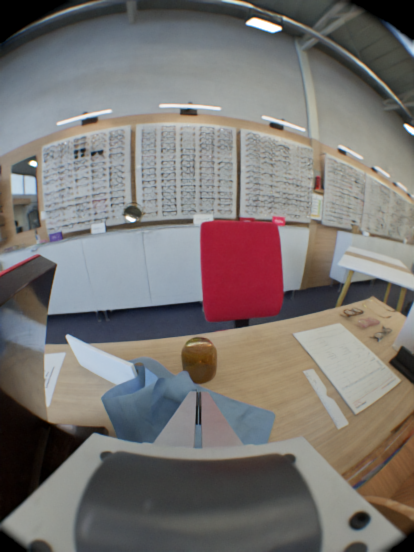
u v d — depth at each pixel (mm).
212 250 910
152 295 1747
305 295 2328
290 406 291
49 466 124
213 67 1076
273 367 393
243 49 949
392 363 317
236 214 1893
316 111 1422
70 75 719
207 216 1608
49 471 116
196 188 1587
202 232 901
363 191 1960
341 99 1362
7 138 797
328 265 2494
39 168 1146
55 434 181
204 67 1063
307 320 565
